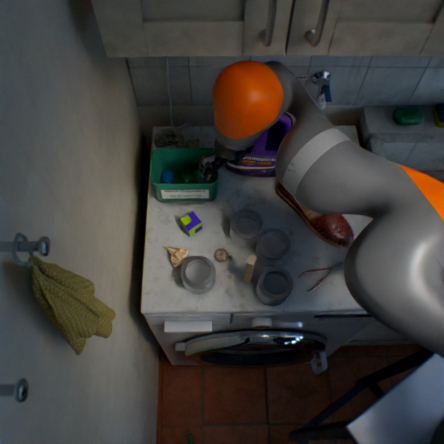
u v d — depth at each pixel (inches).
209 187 44.68
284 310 42.57
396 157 52.17
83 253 30.40
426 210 25.45
